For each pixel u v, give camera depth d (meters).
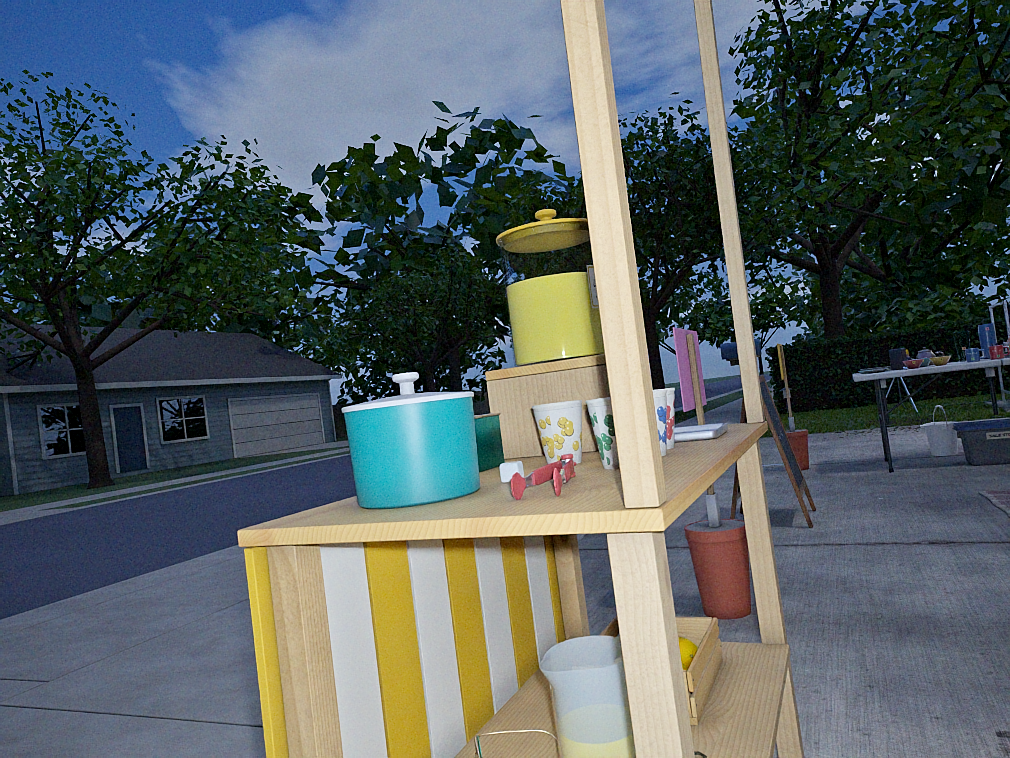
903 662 2.073
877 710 1.816
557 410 1.066
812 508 4.259
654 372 15.211
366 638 0.987
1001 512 3.707
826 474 5.562
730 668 1.318
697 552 2.623
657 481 0.624
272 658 0.832
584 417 1.254
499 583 1.356
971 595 2.554
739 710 1.154
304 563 0.832
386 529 0.738
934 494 4.339
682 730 0.650
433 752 1.100
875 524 3.756
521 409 1.305
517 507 0.723
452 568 1.210
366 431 0.842
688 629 1.371
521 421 1.305
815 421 10.352
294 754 0.830
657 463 0.632
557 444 1.072
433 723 1.107
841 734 1.721
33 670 3.107
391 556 1.060
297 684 0.825
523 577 1.453
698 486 0.765
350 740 0.935
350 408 0.854
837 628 2.383
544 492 0.808
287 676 0.831
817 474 5.614
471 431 0.886
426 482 0.833
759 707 1.157
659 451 0.644
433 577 1.155
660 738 0.647
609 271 0.631
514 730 1.180
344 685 0.936
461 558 1.241
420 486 0.831
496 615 1.330
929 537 3.381
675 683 0.650
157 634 3.398
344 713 0.930
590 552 3.899
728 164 1.447
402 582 1.077
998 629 2.235
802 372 12.722
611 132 0.628
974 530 3.416
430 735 1.100
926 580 2.769
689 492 0.721
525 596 1.451
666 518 0.624
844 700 1.886
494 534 0.685
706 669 1.223
